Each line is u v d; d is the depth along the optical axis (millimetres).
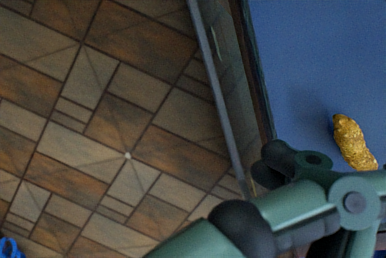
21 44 1235
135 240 1561
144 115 1269
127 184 1427
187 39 1117
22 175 1514
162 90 1212
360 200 88
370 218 88
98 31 1160
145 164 1365
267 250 86
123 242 1581
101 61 1206
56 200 1543
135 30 1135
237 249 85
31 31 1206
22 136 1419
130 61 1186
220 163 1299
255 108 232
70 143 1389
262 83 201
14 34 1223
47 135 1392
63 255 1699
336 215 88
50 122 1362
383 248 234
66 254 1691
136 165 1376
